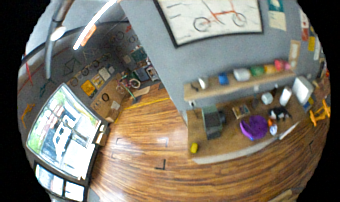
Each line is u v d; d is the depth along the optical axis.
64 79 1.643
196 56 0.710
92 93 2.902
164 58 0.744
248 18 0.369
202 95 0.728
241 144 0.698
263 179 0.637
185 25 0.528
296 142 0.543
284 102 0.613
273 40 0.406
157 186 1.299
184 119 1.371
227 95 0.983
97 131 2.785
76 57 2.079
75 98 2.156
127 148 2.238
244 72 0.616
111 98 3.900
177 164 1.558
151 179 1.443
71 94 1.993
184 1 0.388
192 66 0.781
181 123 2.251
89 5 0.776
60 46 1.089
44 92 0.818
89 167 1.815
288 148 0.638
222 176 1.082
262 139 0.603
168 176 1.417
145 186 1.337
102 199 1.018
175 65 0.787
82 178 1.295
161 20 0.512
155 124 2.537
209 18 0.463
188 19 0.491
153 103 3.269
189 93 0.800
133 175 1.588
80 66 2.330
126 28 3.430
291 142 0.648
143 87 4.564
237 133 0.797
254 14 0.319
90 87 2.826
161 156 1.795
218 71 0.786
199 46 0.645
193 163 1.469
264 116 0.739
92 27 0.941
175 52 0.701
